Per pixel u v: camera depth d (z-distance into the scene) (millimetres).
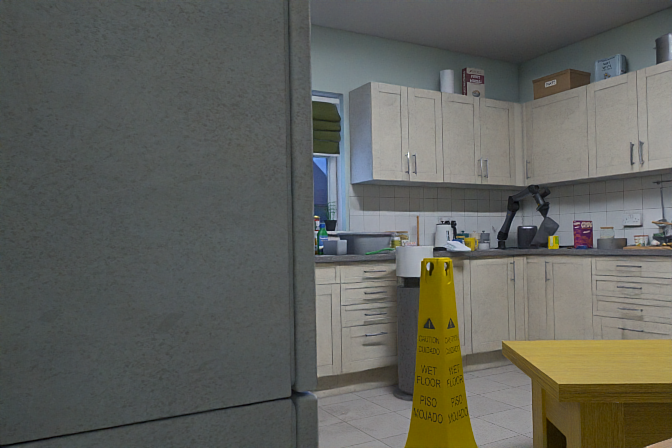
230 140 1103
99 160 985
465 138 4493
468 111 4515
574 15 4129
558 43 4720
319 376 3484
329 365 3521
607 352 2351
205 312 1071
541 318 4313
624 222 4296
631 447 1964
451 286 2450
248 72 1125
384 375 3793
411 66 4640
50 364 940
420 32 4406
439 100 4363
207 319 1072
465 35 4491
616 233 4392
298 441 1165
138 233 1014
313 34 4196
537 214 5069
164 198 1038
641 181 4210
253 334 1117
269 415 1129
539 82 4678
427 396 2407
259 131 1134
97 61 987
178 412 1041
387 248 3757
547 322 4264
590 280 3935
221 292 1087
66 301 954
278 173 1152
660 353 2310
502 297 4272
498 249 4510
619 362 2162
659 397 1847
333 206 4393
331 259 3518
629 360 2193
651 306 3558
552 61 4918
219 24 1098
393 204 4507
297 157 1175
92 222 977
